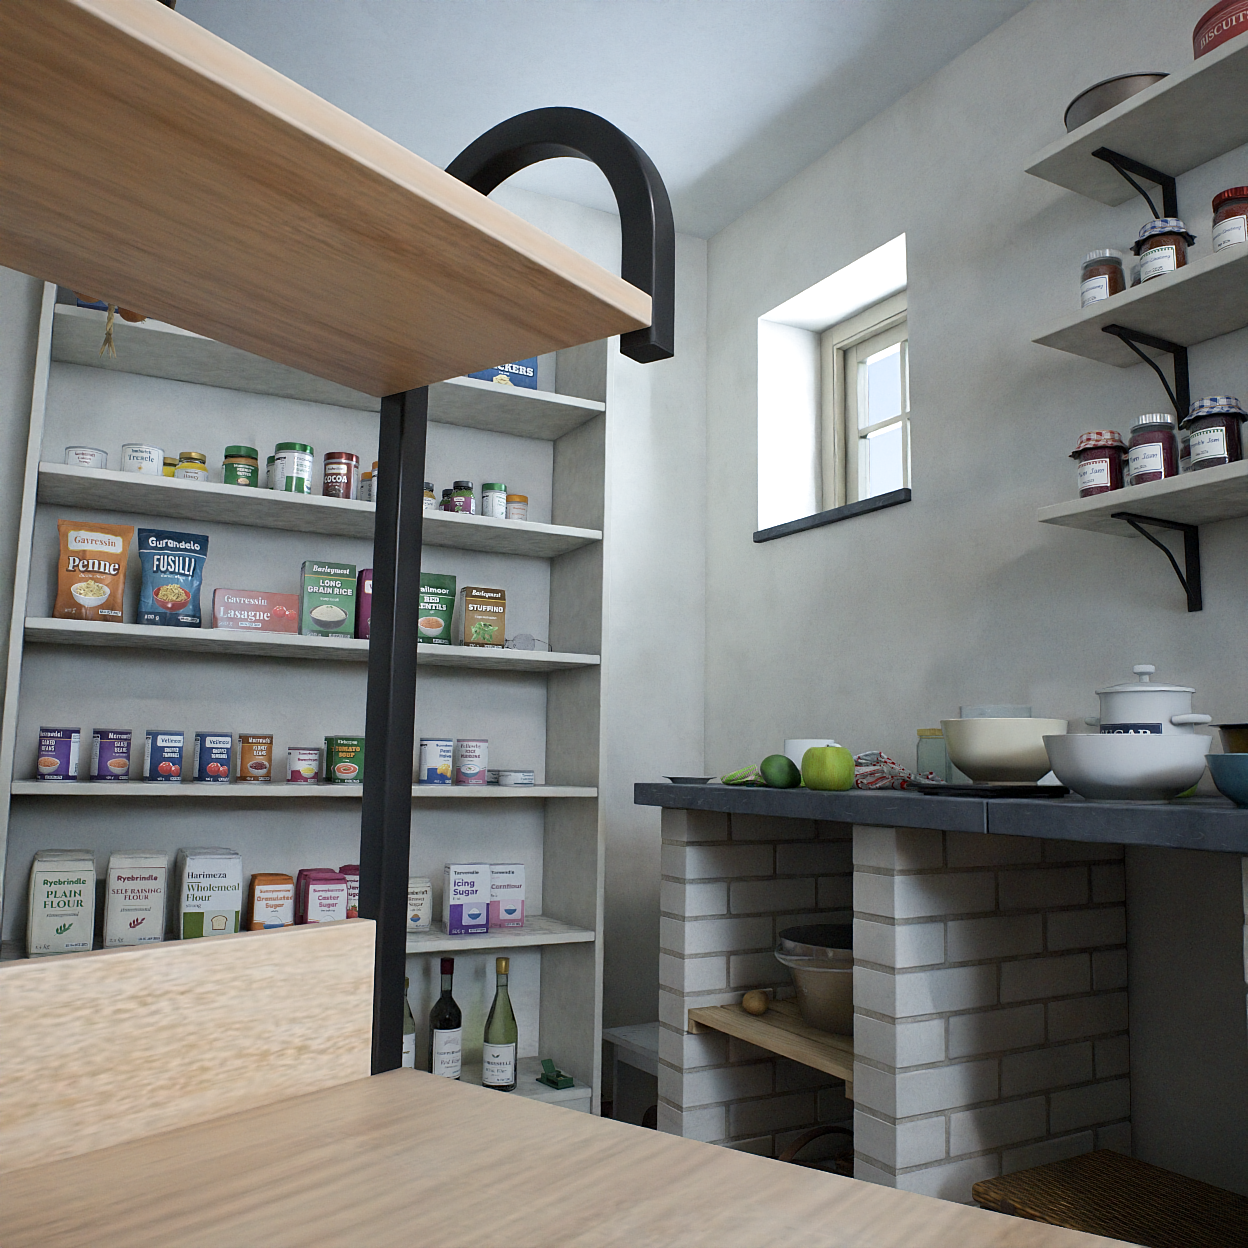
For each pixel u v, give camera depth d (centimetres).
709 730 316.3
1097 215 209.2
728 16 234.6
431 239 42.6
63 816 237.6
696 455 327.8
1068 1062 181.0
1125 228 203.3
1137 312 176.1
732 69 253.2
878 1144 165.6
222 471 241.9
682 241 333.8
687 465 325.9
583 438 287.9
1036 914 181.3
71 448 233.0
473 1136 46.9
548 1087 255.8
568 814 278.7
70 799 238.6
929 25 235.8
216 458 261.3
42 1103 42.6
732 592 311.3
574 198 314.1
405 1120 48.8
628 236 52.5
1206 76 164.7
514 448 299.4
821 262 286.0
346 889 238.7
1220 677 180.4
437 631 259.2
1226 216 163.6
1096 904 188.8
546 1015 281.1
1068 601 209.0
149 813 246.0
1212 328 181.6
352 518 253.4
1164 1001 184.5
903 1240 37.0
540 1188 41.3
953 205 244.3
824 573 275.4
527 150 58.1
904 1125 163.4
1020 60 229.2
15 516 239.2
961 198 242.2
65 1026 43.6
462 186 41.0
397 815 58.4
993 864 177.7
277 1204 39.1
